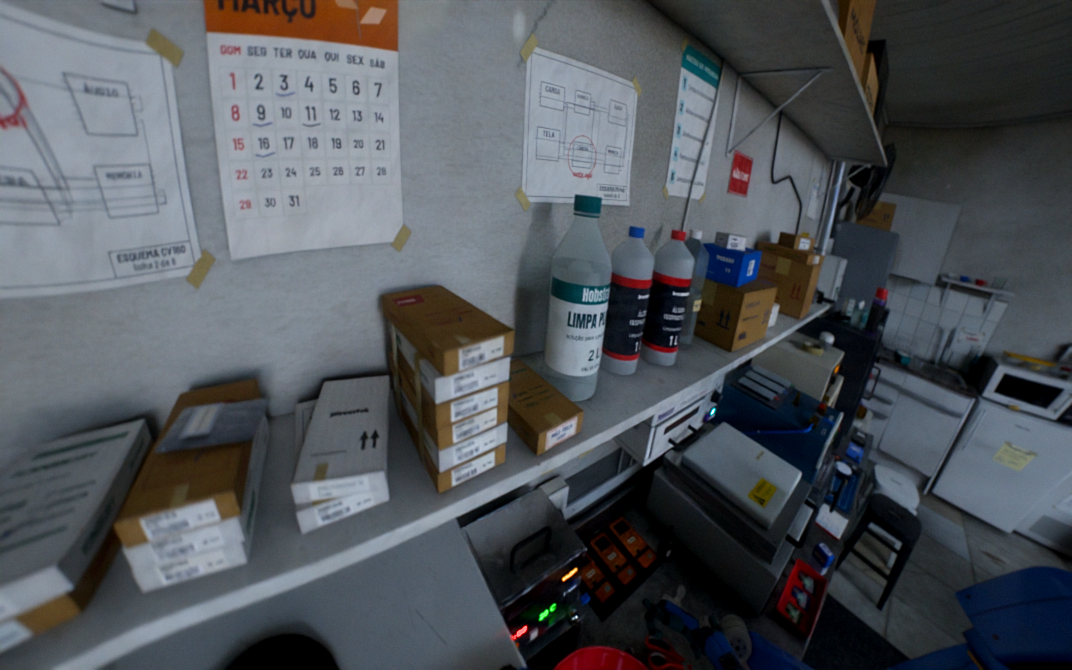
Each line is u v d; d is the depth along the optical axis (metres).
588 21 0.554
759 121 1.022
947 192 2.370
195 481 0.235
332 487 0.306
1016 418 1.918
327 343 0.457
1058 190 1.937
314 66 0.355
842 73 0.687
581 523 0.976
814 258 1.108
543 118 0.560
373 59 0.390
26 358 0.259
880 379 2.635
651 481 1.191
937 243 2.320
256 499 0.313
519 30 0.490
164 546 0.212
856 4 0.726
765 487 0.900
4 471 0.232
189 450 0.261
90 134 0.246
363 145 0.414
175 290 0.328
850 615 1.566
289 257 0.399
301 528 0.295
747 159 1.030
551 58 0.534
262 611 0.311
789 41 0.629
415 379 0.373
